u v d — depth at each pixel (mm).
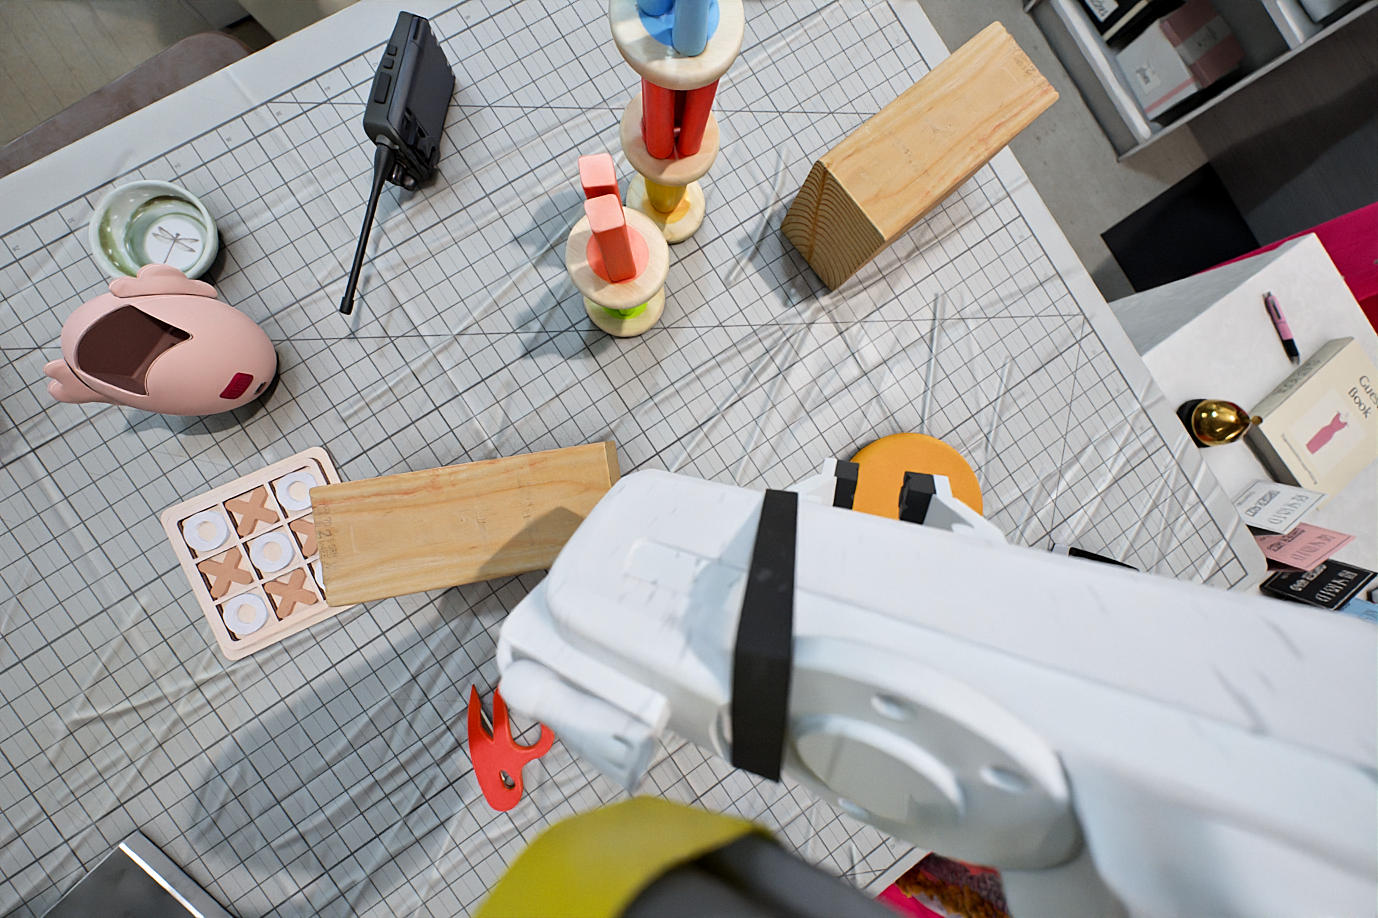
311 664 324
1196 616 79
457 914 327
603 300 269
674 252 361
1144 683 70
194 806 313
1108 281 1453
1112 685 71
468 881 329
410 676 330
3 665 305
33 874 303
